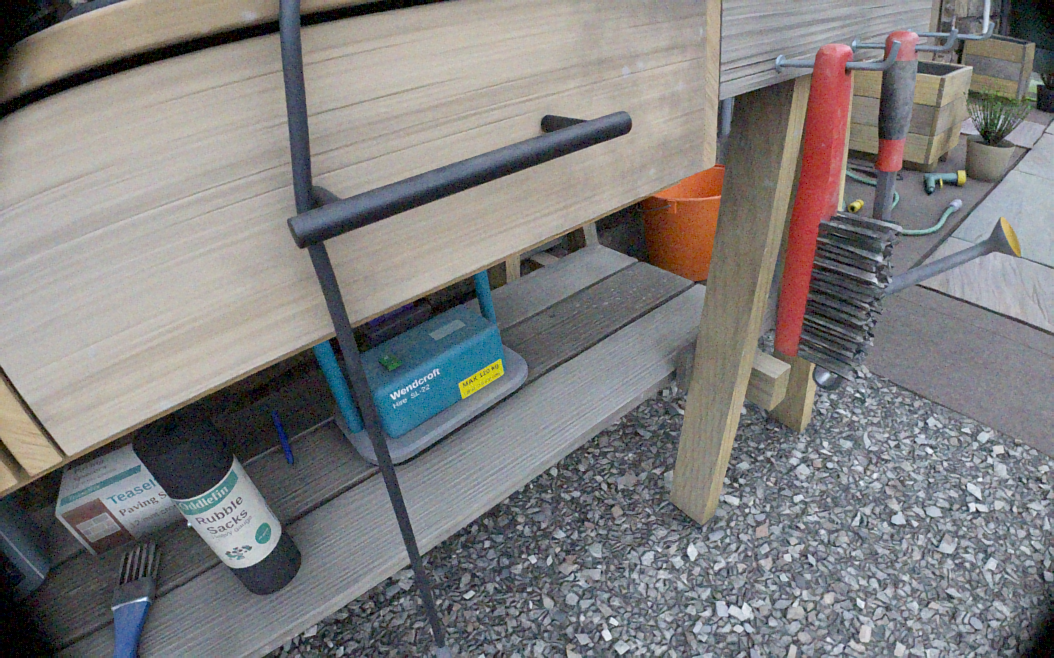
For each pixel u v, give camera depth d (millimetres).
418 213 251
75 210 165
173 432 436
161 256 189
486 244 283
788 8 371
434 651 709
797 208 416
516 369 784
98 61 147
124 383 197
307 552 582
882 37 483
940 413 958
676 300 934
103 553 594
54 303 171
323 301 238
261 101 190
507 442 694
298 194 197
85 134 158
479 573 809
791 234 430
